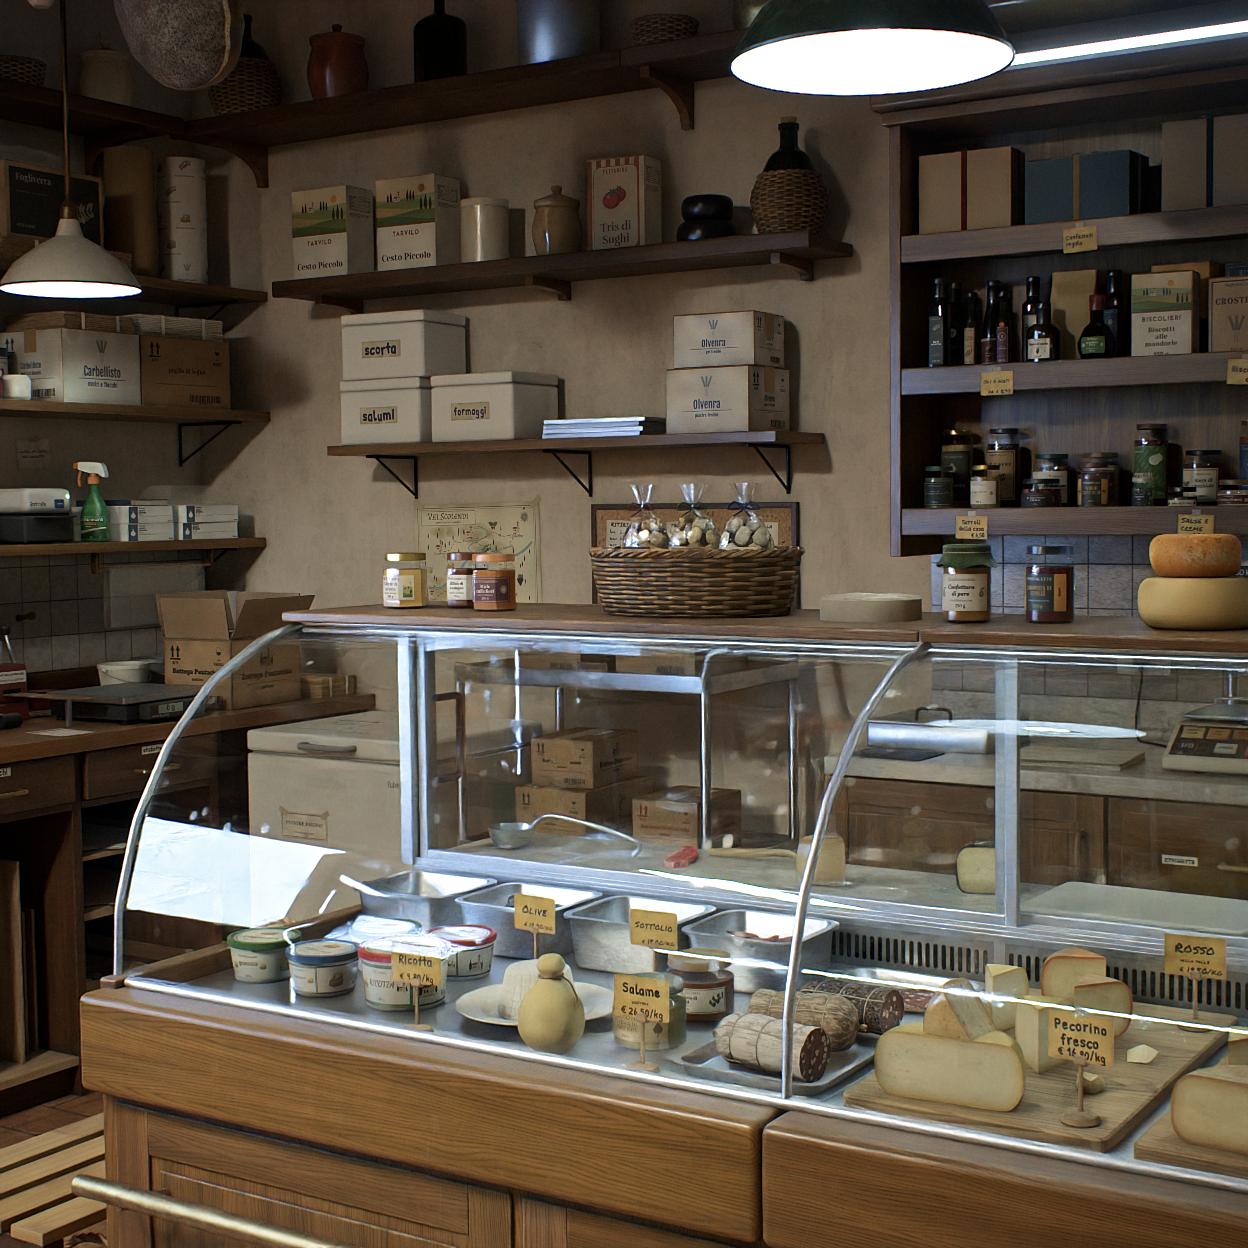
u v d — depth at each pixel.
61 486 5.366
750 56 2.324
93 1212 2.565
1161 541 2.141
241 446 5.730
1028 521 4.130
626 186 4.749
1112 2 4.075
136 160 5.314
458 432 4.980
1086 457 4.207
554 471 5.109
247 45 5.399
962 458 4.370
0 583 5.179
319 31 5.466
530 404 4.938
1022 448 4.375
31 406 4.897
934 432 4.445
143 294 5.413
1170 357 3.941
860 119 4.560
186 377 5.396
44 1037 4.689
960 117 4.157
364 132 5.397
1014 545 4.404
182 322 5.393
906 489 4.316
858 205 4.577
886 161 4.530
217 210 5.726
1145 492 4.042
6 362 5.051
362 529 5.489
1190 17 4.122
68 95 5.013
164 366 5.327
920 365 4.367
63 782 4.534
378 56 5.353
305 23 5.493
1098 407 4.272
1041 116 4.156
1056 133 4.288
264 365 5.659
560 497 5.103
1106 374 4.017
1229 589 2.101
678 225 4.853
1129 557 4.258
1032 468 4.365
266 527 5.694
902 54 2.388
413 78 5.290
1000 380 4.144
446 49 5.018
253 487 5.713
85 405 5.050
